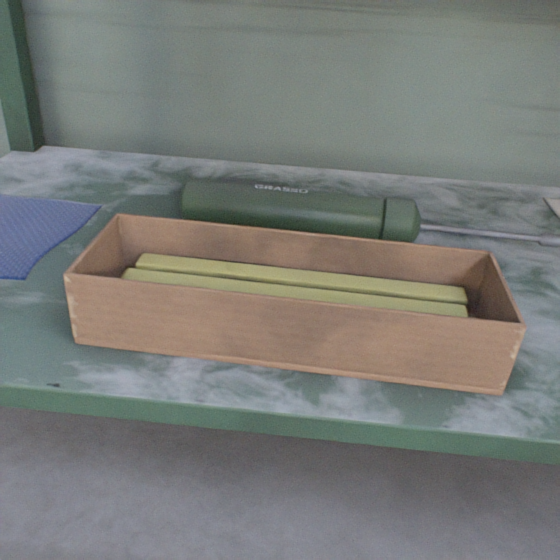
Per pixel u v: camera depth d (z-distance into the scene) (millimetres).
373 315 421
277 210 637
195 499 581
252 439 655
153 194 757
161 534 545
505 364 429
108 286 438
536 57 802
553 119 844
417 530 563
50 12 829
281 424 423
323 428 421
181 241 542
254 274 513
